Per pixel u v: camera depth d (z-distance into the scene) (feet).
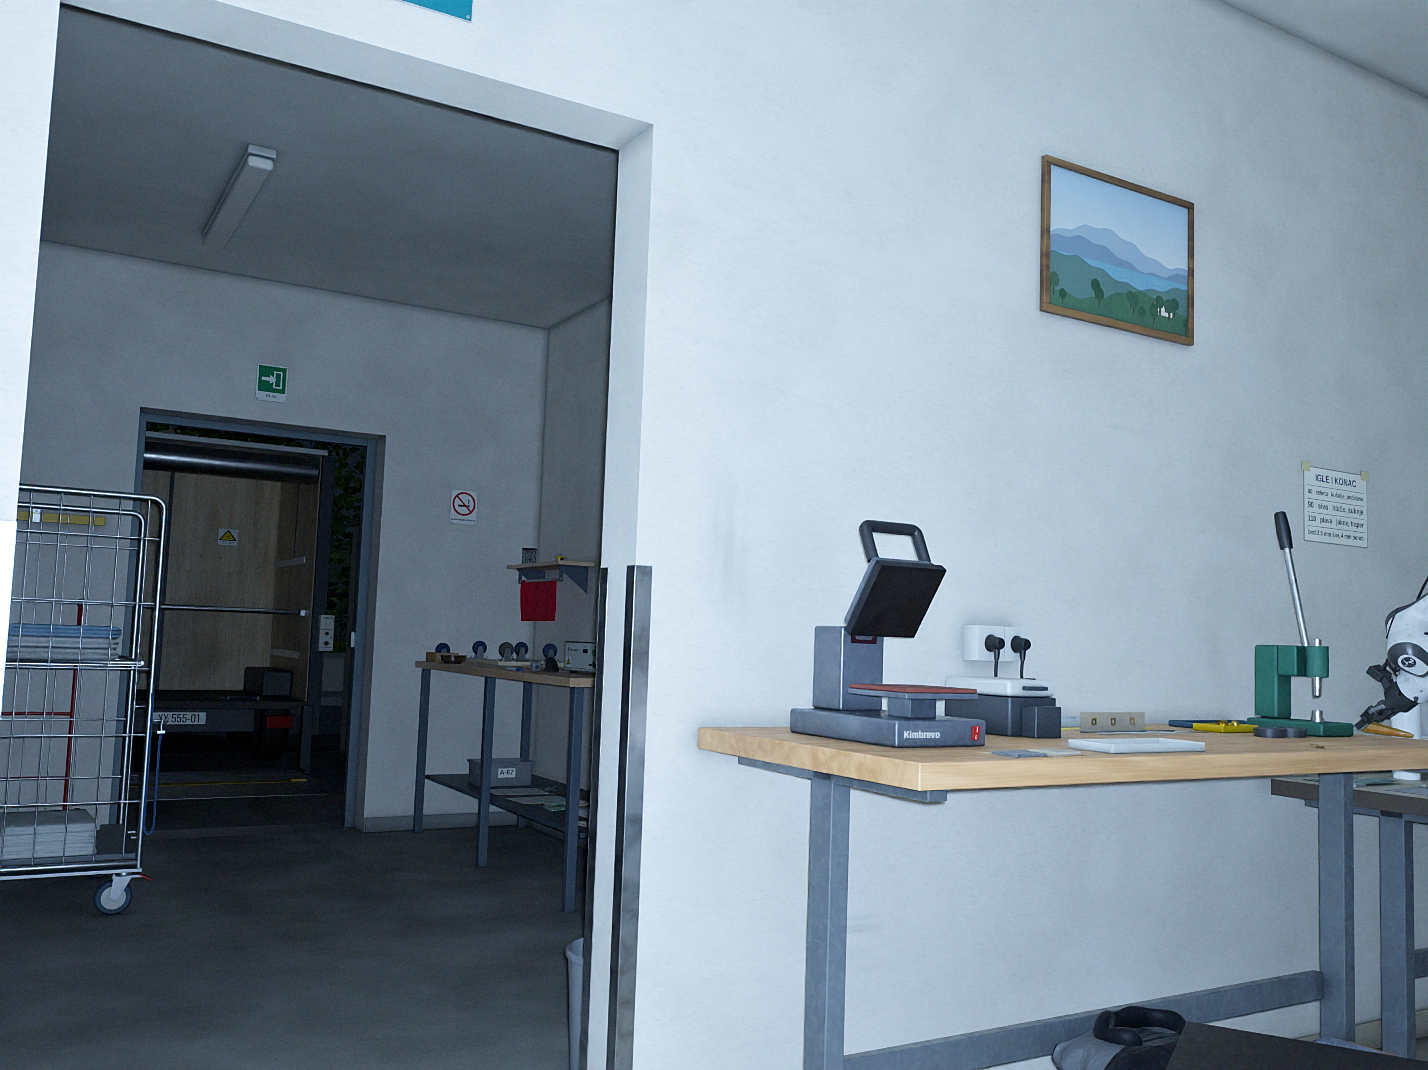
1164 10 10.189
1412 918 9.359
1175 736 8.153
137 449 19.614
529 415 22.514
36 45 5.802
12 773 17.940
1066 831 9.077
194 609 28.087
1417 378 11.896
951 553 8.634
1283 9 10.688
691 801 7.432
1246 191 10.638
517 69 7.093
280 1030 10.357
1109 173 9.721
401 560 21.124
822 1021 6.462
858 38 8.446
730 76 7.870
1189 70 10.318
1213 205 10.388
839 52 8.351
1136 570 9.634
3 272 5.680
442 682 21.385
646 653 7.321
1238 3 10.616
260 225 17.444
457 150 14.470
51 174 15.723
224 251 18.724
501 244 17.915
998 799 8.740
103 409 18.829
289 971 12.131
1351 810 8.969
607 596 7.629
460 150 14.467
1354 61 11.568
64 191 16.334
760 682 7.739
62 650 14.116
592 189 15.580
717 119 7.800
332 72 7.002
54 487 14.021
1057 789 9.052
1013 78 9.216
